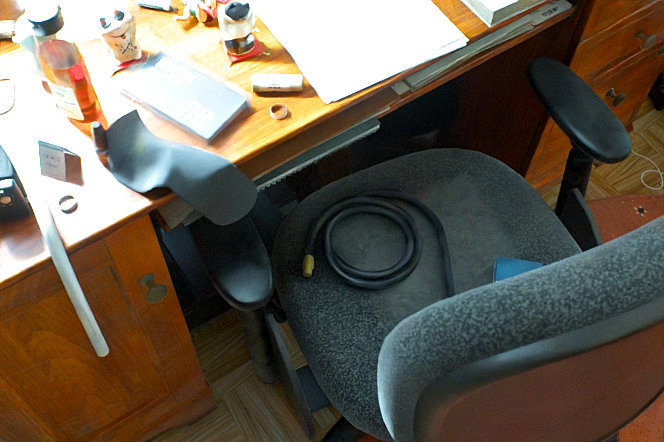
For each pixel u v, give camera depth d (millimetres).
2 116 954
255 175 993
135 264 974
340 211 1233
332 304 1168
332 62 1007
